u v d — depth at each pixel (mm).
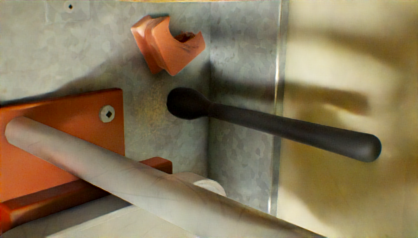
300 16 466
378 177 442
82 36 422
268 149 502
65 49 413
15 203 284
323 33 453
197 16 511
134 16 455
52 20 396
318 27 455
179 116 497
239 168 536
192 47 473
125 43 454
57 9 397
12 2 374
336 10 439
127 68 462
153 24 445
